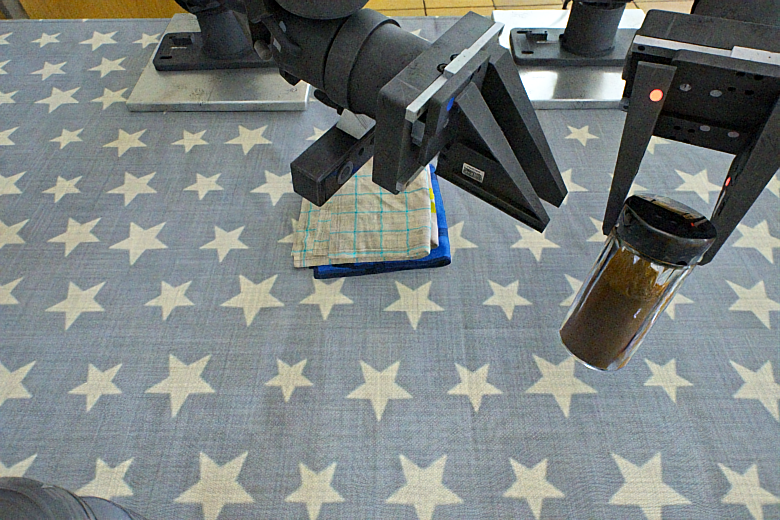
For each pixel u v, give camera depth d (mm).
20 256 460
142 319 418
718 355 392
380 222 463
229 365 392
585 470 341
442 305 423
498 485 336
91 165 535
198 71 617
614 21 580
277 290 434
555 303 423
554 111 583
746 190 263
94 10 1436
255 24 332
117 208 496
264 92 589
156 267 451
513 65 285
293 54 302
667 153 536
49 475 343
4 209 497
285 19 301
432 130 263
